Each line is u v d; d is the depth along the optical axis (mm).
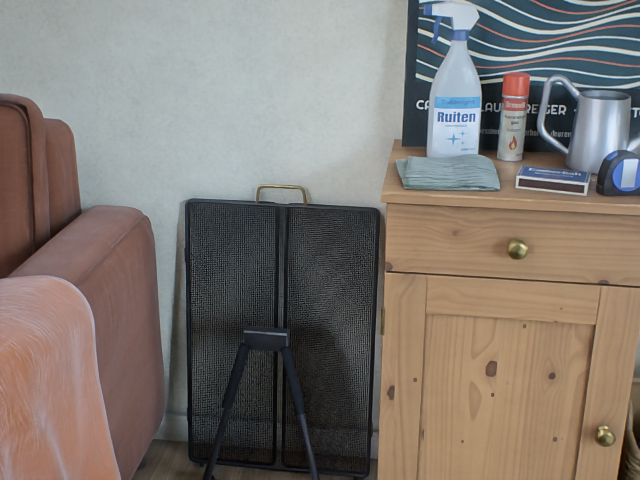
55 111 1795
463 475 1588
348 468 1945
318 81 1695
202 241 1820
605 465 1529
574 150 1499
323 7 1643
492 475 1579
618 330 1435
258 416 1913
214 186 1805
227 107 1740
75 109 1788
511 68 1580
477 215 1398
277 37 1676
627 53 1545
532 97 1589
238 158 1775
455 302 1458
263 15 1664
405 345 1500
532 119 1599
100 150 1812
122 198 1845
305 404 1890
